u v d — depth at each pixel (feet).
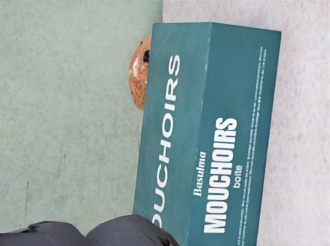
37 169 2.331
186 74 1.799
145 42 2.193
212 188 1.747
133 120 2.483
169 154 1.858
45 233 0.321
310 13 1.677
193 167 1.727
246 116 1.763
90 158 2.407
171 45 1.896
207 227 1.753
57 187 2.351
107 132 2.440
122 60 2.489
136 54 2.211
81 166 2.391
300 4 1.716
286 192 1.713
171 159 1.845
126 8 2.515
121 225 0.361
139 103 2.210
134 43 2.514
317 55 1.640
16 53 2.341
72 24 2.429
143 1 2.544
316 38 1.648
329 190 1.566
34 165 2.328
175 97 1.850
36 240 0.316
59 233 0.324
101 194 2.410
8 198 2.284
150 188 1.956
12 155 2.303
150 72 2.014
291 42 1.739
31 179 2.320
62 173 2.363
